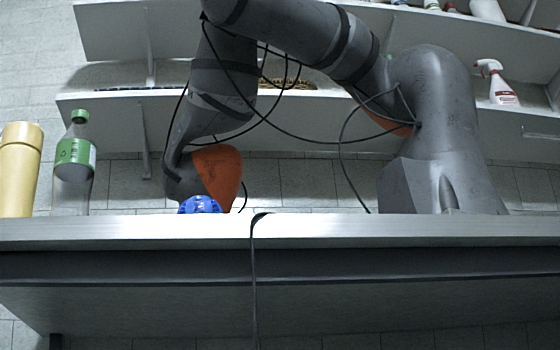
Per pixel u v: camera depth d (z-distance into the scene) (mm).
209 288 915
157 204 1437
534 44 1396
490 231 700
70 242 719
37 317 1113
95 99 1245
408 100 967
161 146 1451
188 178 1101
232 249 743
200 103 1009
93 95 1243
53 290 927
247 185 1454
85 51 1554
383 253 736
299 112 1297
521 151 1407
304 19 884
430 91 906
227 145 1120
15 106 1574
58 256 743
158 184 1459
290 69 1606
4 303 1013
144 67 1615
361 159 1480
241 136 1405
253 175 1464
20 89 1598
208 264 735
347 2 1357
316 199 1436
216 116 1008
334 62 946
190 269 733
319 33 906
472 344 1279
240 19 866
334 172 1465
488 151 1423
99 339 1308
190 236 704
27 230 711
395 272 726
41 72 1621
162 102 1263
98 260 740
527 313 1183
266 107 1281
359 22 927
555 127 1268
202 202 799
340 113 1294
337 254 737
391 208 892
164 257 740
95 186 1460
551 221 704
